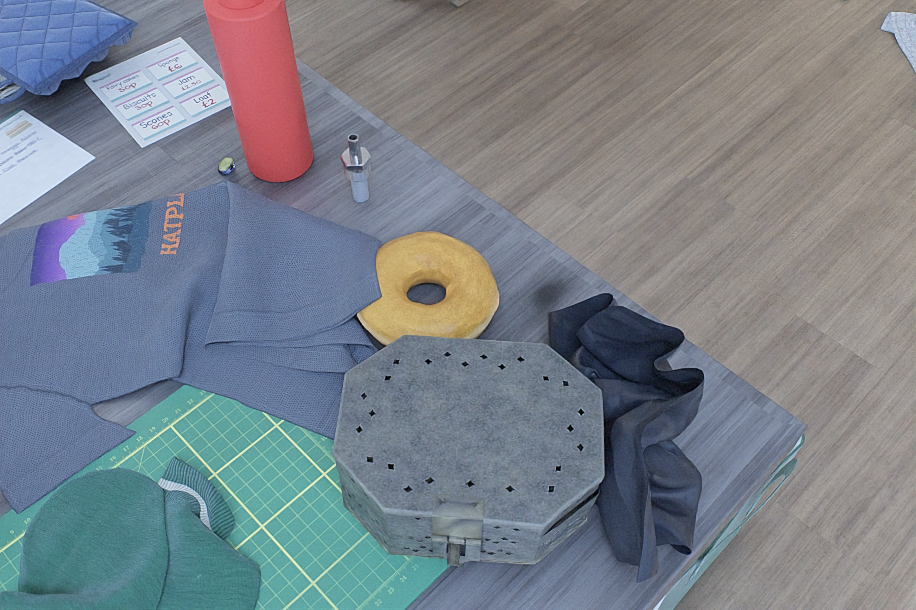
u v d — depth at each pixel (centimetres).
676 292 180.1
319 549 54.3
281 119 68.0
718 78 219.0
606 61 223.3
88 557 53.9
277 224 68.1
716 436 59.1
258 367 61.8
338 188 72.7
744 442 58.8
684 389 55.5
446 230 70.0
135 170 74.0
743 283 181.3
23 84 75.2
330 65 223.0
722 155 203.2
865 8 234.8
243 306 63.3
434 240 64.6
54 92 79.8
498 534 48.7
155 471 57.5
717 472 57.5
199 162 74.6
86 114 78.1
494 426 49.9
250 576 52.5
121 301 64.8
